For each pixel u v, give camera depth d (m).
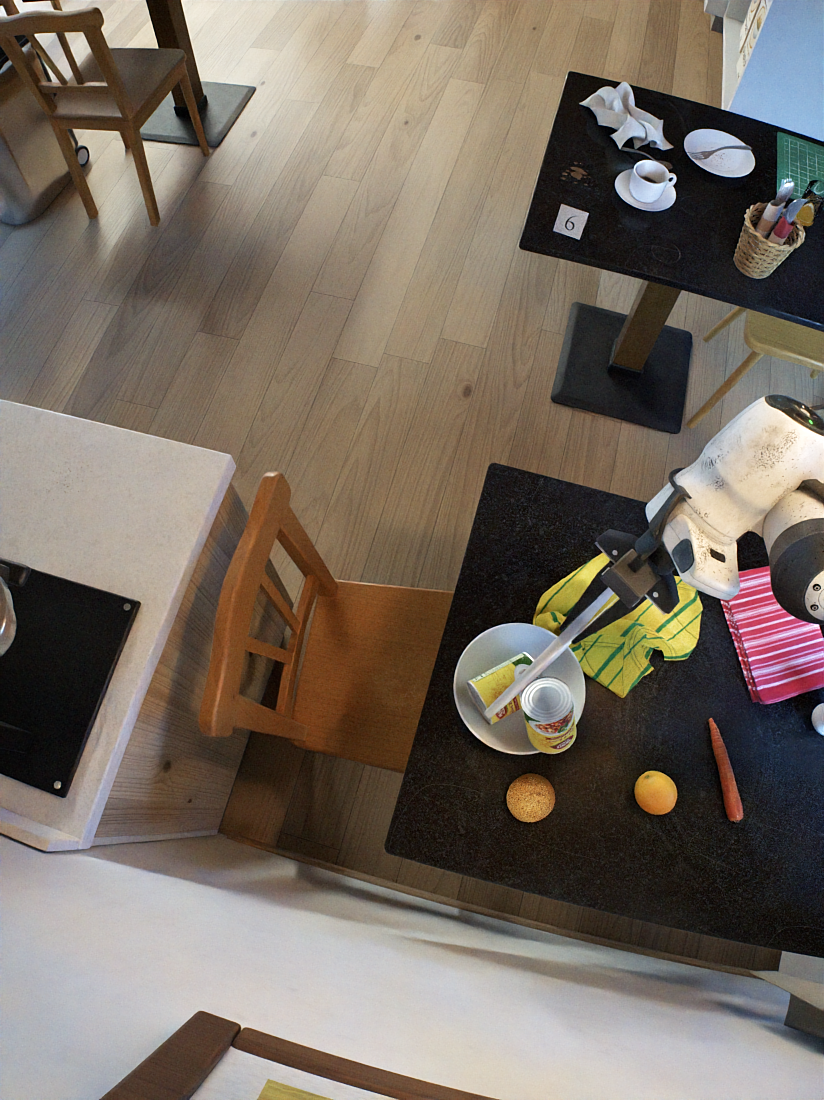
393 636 1.456
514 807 1.037
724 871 1.027
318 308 2.305
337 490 2.072
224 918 0.808
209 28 2.915
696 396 2.202
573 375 2.202
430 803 1.064
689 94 2.765
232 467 1.116
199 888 0.943
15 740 0.884
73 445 1.103
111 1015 0.410
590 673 1.126
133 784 1.065
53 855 0.824
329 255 2.387
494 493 1.244
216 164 2.558
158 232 2.432
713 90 2.786
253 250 2.396
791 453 0.584
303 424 2.149
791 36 2.088
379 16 2.936
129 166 2.564
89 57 2.165
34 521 1.057
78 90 1.937
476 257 2.389
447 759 1.087
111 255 2.395
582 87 1.651
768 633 1.149
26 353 2.247
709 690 1.125
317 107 2.680
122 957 0.536
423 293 2.330
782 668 1.126
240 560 1.052
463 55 2.821
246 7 2.980
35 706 0.946
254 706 1.116
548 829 1.051
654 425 2.149
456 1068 0.505
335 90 2.721
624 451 2.127
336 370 2.218
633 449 2.130
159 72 2.113
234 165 2.555
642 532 1.221
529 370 2.225
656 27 2.961
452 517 2.046
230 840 1.654
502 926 1.502
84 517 1.059
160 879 0.914
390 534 2.026
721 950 1.644
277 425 2.147
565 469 2.103
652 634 1.130
